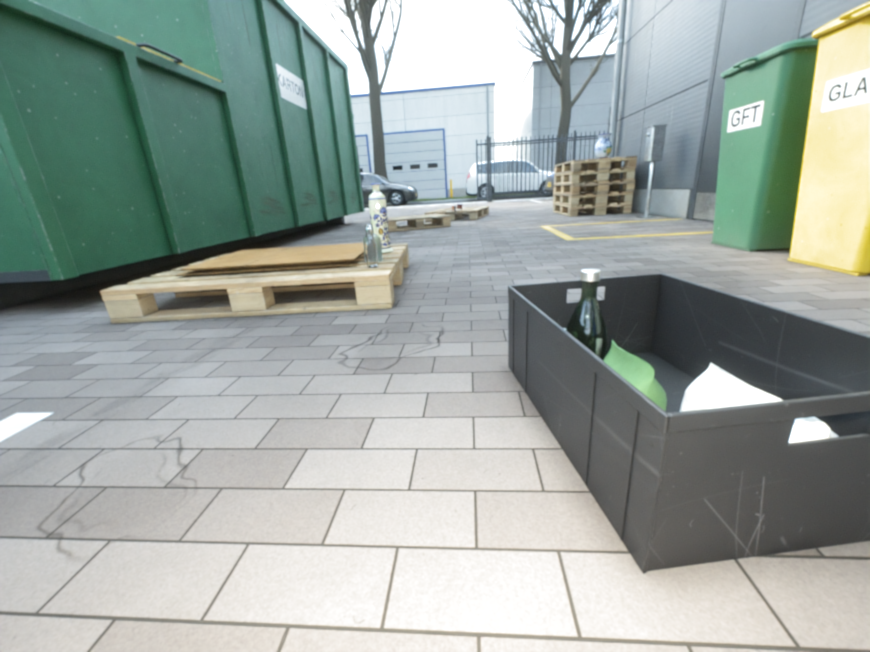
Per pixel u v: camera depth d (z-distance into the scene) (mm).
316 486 648
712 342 837
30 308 2027
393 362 1104
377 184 2050
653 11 4809
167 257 3203
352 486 643
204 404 938
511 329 970
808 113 2004
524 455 691
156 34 2948
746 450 426
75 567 528
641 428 447
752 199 2234
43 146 1743
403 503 601
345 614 447
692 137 4059
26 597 491
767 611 423
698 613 425
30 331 1623
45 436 845
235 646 422
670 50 4440
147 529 583
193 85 2717
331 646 416
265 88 3697
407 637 420
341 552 525
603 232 3555
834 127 1705
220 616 453
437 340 1246
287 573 500
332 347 1243
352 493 628
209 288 1602
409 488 631
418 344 1223
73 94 1883
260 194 3551
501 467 665
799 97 1981
